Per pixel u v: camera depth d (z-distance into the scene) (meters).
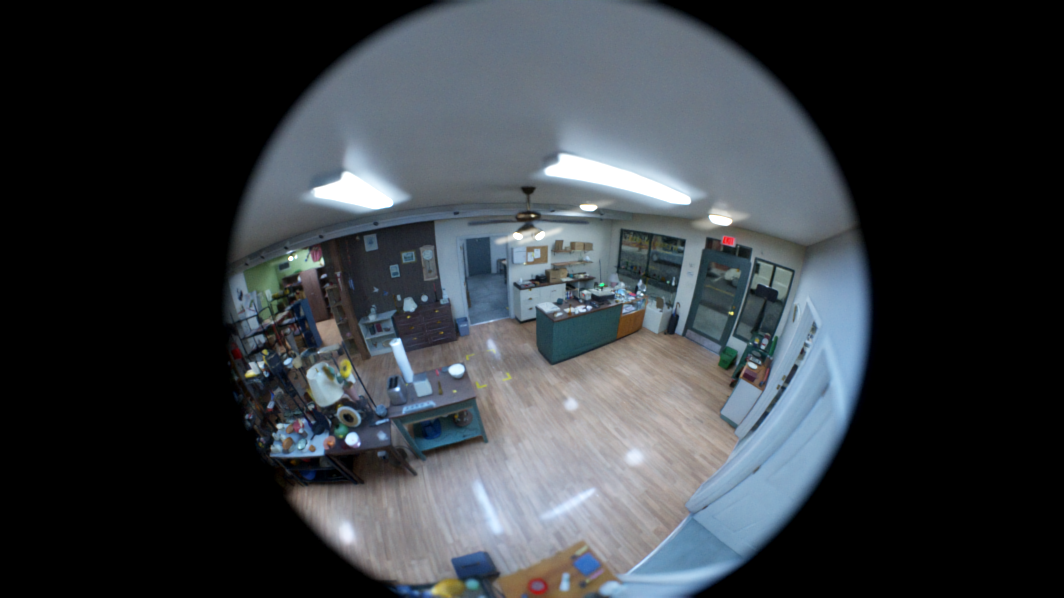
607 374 3.448
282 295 2.521
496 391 3.059
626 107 0.333
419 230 3.539
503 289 7.388
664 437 2.195
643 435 2.277
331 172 0.444
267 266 2.820
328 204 0.893
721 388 2.824
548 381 3.309
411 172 0.812
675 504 1.344
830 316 0.497
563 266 5.556
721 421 2.213
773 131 0.185
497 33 0.125
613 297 4.134
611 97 0.301
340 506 0.897
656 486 1.600
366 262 3.170
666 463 1.844
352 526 0.768
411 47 0.108
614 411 2.702
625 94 0.279
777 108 0.116
